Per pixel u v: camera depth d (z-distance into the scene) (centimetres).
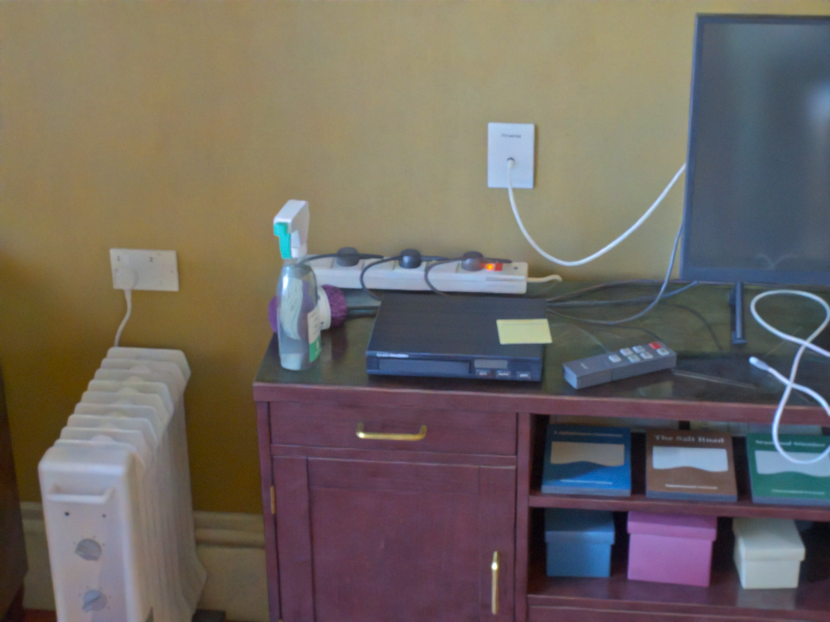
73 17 285.4
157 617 301.0
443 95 284.3
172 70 287.7
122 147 295.0
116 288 306.4
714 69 257.9
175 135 292.9
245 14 281.9
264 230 299.0
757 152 262.9
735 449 278.3
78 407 288.1
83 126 294.0
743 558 273.2
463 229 294.7
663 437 279.4
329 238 298.3
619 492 265.9
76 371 316.1
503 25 277.9
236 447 319.6
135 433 279.6
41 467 270.4
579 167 287.3
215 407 316.2
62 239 304.2
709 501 264.7
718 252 271.0
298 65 284.8
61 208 301.5
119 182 298.0
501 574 273.6
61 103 292.6
